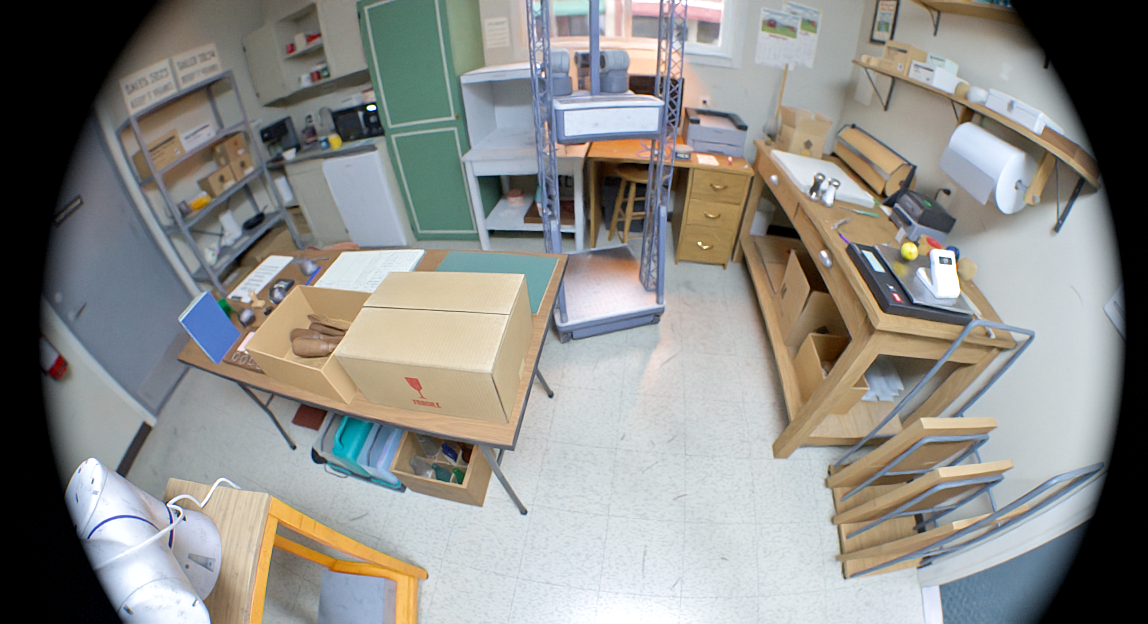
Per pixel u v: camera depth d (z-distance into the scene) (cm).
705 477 143.3
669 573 116.7
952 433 81.2
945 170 106.4
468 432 75.5
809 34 160.2
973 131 69.4
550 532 129.5
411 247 272.0
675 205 261.6
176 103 125.6
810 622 95.6
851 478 117.5
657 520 131.7
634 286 201.8
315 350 85.6
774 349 163.5
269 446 148.3
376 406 79.6
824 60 169.9
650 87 199.1
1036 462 56.3
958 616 76.7
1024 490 58.5
